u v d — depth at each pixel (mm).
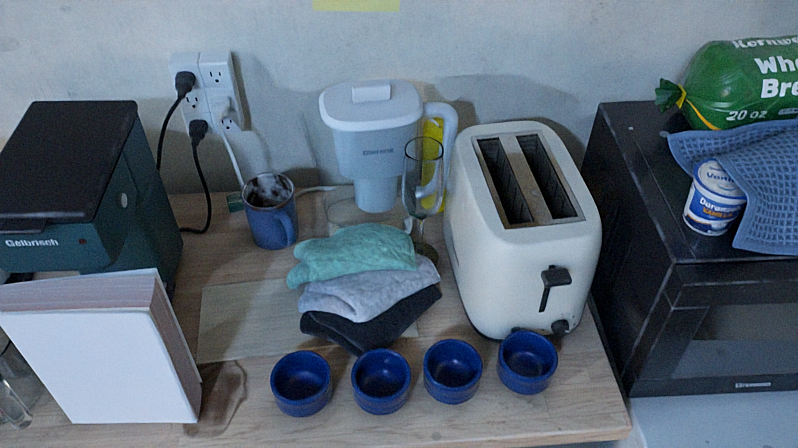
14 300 659
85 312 651
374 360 838
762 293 730
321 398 793
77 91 1001
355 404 832
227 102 975
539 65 1041
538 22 987
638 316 835
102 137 765
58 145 754
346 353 885
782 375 864
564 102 1098
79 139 762
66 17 917
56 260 729
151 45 957
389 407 796
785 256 739
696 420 881
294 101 1048
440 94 1064
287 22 950
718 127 838
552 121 1125
